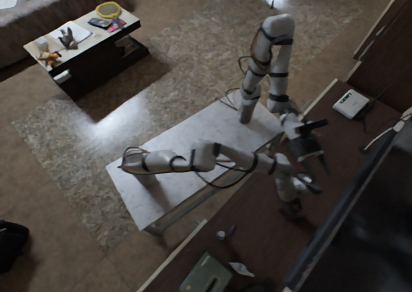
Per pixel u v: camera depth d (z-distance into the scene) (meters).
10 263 1.387
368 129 1.309
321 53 2.427
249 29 2.654
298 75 2.277
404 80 1.255
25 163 1.869
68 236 1.583
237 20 2.744
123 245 1.546
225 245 1.028
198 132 1.437
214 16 2.795
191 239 1.044
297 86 2.206
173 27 2.706
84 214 1.654
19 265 1.504
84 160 1.869
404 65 1.209
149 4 2.958
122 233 1.584
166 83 2.265
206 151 0.741
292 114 0.928
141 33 2.665
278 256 1.001
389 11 1.916
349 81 1.485
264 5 2.886
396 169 0.592
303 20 2.715
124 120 2.056
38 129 2.032
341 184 1.153
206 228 1.066
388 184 0.567
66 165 1.851
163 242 1.550
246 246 1.024
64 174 1.812
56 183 1.777
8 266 1.379
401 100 1.335
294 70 2.312
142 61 2.430
